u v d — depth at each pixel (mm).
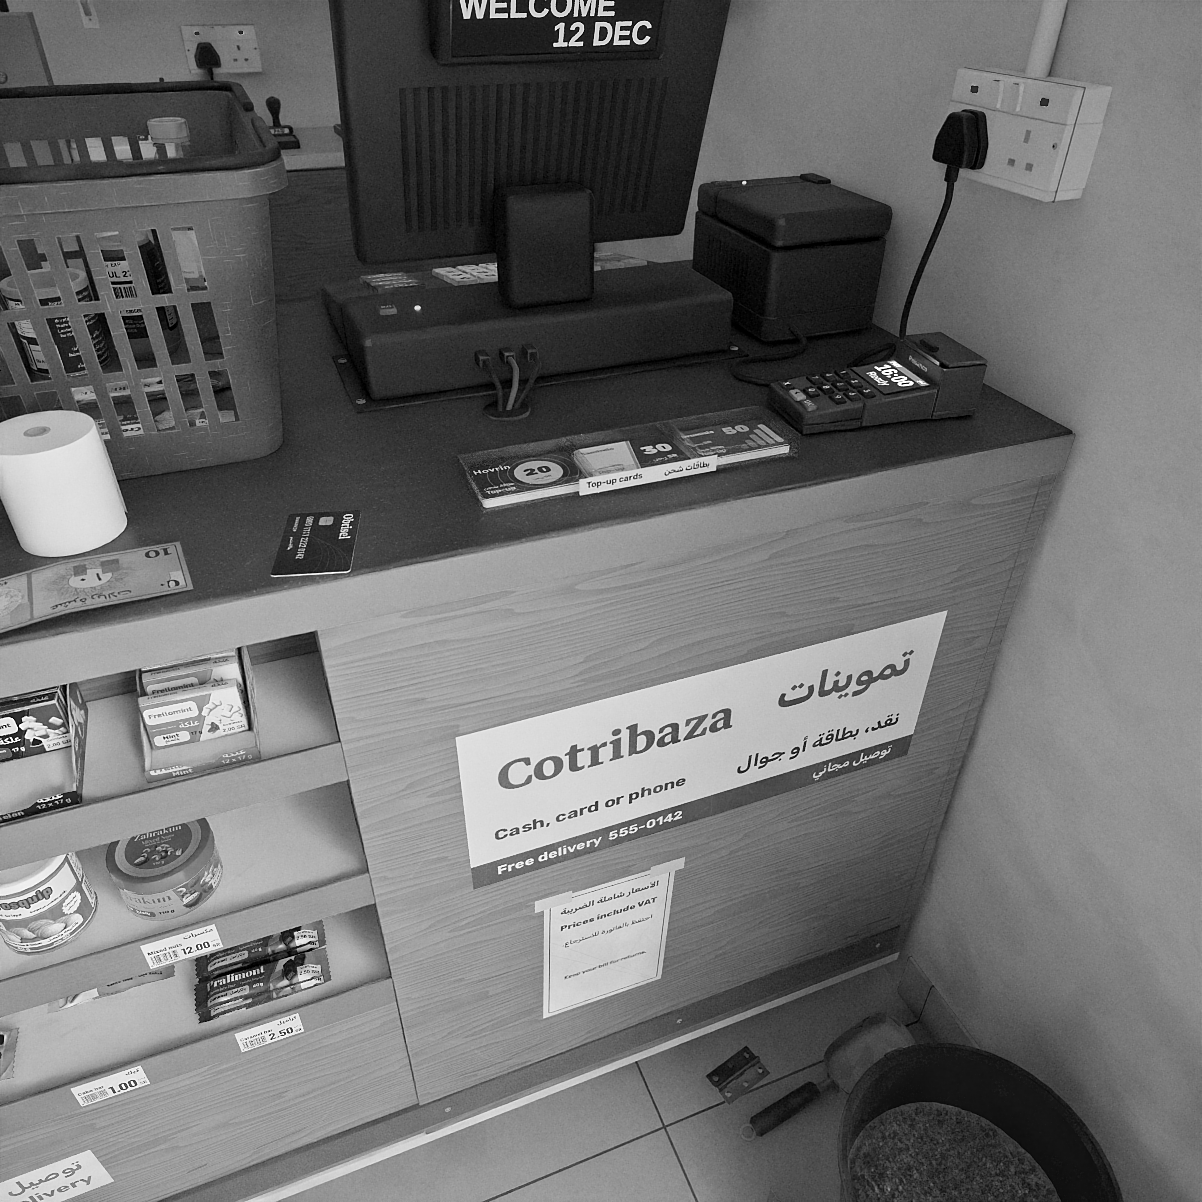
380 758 754
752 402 887
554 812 870
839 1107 1236
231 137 947
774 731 926
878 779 1046
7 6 1817
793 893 1116
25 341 891
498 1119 1220
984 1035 1202
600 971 1051
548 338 898
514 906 927
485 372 893
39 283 878
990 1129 1064
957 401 848
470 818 832
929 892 1250
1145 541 821
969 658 982
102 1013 896
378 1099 1036
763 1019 1335
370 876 827
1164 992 909
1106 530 857
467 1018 1006
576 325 901
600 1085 1257
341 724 720
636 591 757
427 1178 1162
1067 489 889
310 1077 966
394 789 779
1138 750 877
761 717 906
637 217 947
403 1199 1142
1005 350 925
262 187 642
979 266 933
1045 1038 1091
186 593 624
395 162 815
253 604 628
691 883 1022
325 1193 1147
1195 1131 910
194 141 953
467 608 703
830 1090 1254
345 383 910
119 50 1928
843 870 1130
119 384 882
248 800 725
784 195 998
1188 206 721
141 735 749
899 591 880
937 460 797
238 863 844
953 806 1161
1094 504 864
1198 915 853
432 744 766
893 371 867
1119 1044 981
